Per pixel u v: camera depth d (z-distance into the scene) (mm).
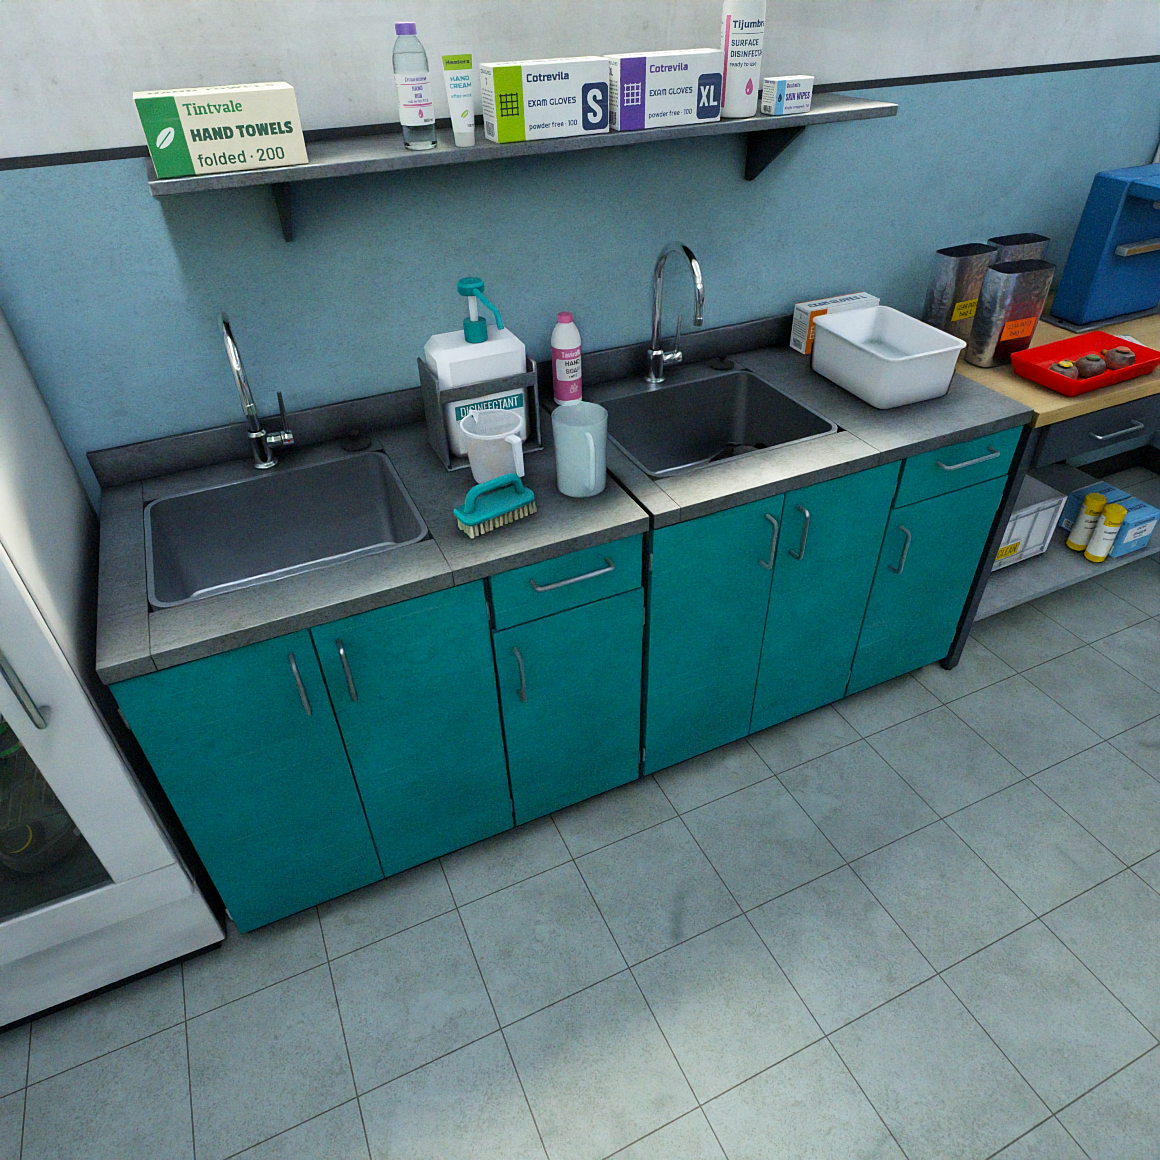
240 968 1792
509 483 1678
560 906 1894
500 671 1638
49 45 1301
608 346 2040
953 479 1924
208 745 1433
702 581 1746
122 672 1277
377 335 1780
